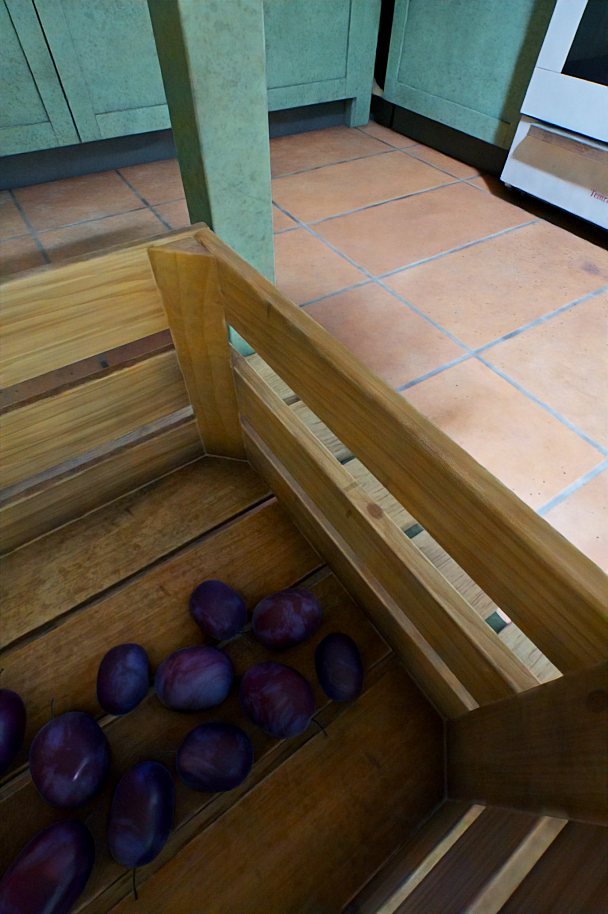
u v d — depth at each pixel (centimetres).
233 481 37.0
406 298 91.0
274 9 119.9
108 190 119.8
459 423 69.6
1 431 25.7
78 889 20.3
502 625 32.8
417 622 23.1
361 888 22.0
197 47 27.6
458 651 20.6
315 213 114.2
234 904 21.5
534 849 14.2
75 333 24.4
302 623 27.0
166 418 42.4
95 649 28.6
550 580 13.1
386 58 178.5
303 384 21.3
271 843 22.9
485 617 31.4
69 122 111.5
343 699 25.6
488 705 20.5
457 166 136.8
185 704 24.6
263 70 30.5
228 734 23.6
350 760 25.2
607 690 12.4
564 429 69.4
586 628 12.8
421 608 21.9
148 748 25.4
